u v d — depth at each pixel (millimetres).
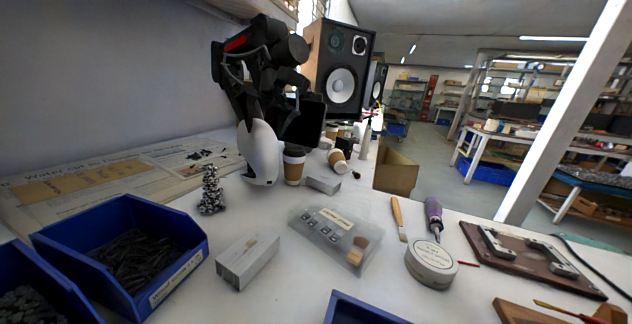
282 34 448
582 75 1004
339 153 680
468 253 376
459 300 287
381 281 303
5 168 459
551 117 1131
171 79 766
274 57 418
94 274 210
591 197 2139
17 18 433
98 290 221
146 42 664
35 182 440
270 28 422
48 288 234
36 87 475
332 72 1245
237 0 752
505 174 2737
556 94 7006
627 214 1841
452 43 4426
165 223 318
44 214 355
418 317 259
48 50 480
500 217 1356
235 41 520
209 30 874
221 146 774
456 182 2717
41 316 204
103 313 228
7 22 423
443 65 7588
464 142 4849
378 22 3578
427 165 3260
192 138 838
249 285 276
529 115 3776
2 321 194
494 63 4291
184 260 262
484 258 353
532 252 380
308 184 560
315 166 698
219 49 584
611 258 404
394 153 1738
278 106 459
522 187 1228
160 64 718
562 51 4112
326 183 524
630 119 3358
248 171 588
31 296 222
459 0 2467
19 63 447
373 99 2782
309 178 553
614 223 1840
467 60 6141
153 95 718
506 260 354
